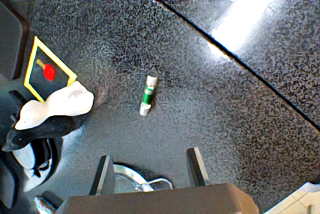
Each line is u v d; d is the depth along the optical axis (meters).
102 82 0.368
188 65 0.295
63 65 0.398
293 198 1.270
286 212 1.313
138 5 0.302
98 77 0.369
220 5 0.256
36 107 0.311
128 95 0.352
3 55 0.453
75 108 0.361
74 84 0.382
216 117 0.298
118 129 0.381
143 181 0.380
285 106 0.256
